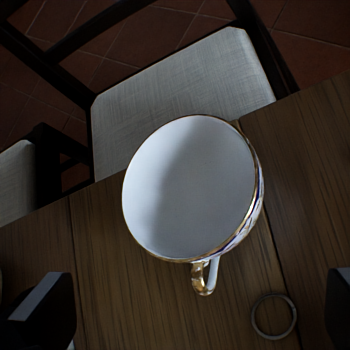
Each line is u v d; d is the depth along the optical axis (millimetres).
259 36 750
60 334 124
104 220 379
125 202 306
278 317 283
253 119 336
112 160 784
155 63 852
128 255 356
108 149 798
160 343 319
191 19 1438
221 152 321
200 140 320
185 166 334
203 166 333
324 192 293
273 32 1262
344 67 1120
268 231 305
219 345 297
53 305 120
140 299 339
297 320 276
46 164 941
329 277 133
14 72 1873
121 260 358
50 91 1694
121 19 749
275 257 297
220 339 298
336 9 1180
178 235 321
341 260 274
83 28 753
